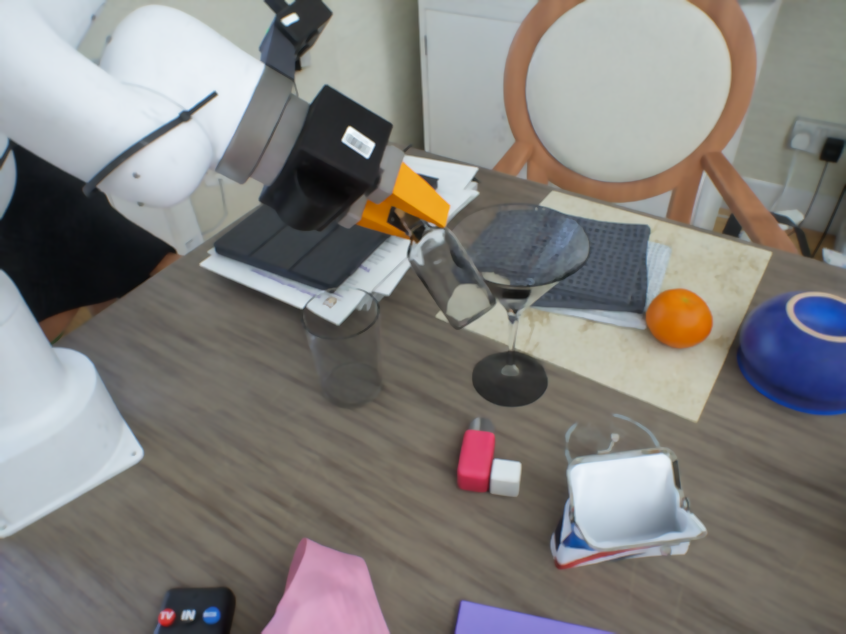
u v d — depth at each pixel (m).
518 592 0.504
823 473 0.569
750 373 0.646
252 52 1.634
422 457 0.600
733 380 0.651
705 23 1.093
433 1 1.668
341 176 0.424
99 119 0.348
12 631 0.499
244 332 0.735
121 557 0.540
